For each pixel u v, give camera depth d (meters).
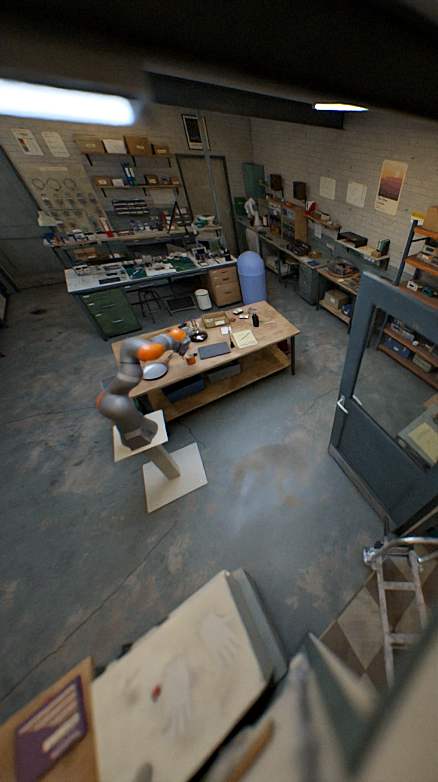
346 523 2.252
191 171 5.076
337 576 1.976
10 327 3.758
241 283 4.312
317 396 3.311
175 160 4.768
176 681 0.919
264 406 3.115
